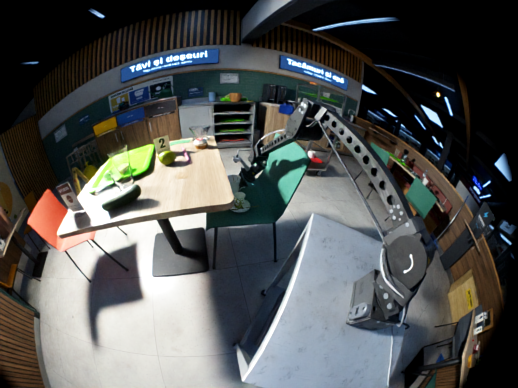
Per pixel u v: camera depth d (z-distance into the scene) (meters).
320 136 0.322
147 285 0.976
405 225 0.122
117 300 0.870
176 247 1.068
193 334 0.788
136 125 1.698
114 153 1.938
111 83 1.067
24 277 0.647
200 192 0.450
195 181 0.489
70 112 1.032
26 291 0.544
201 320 0.851
